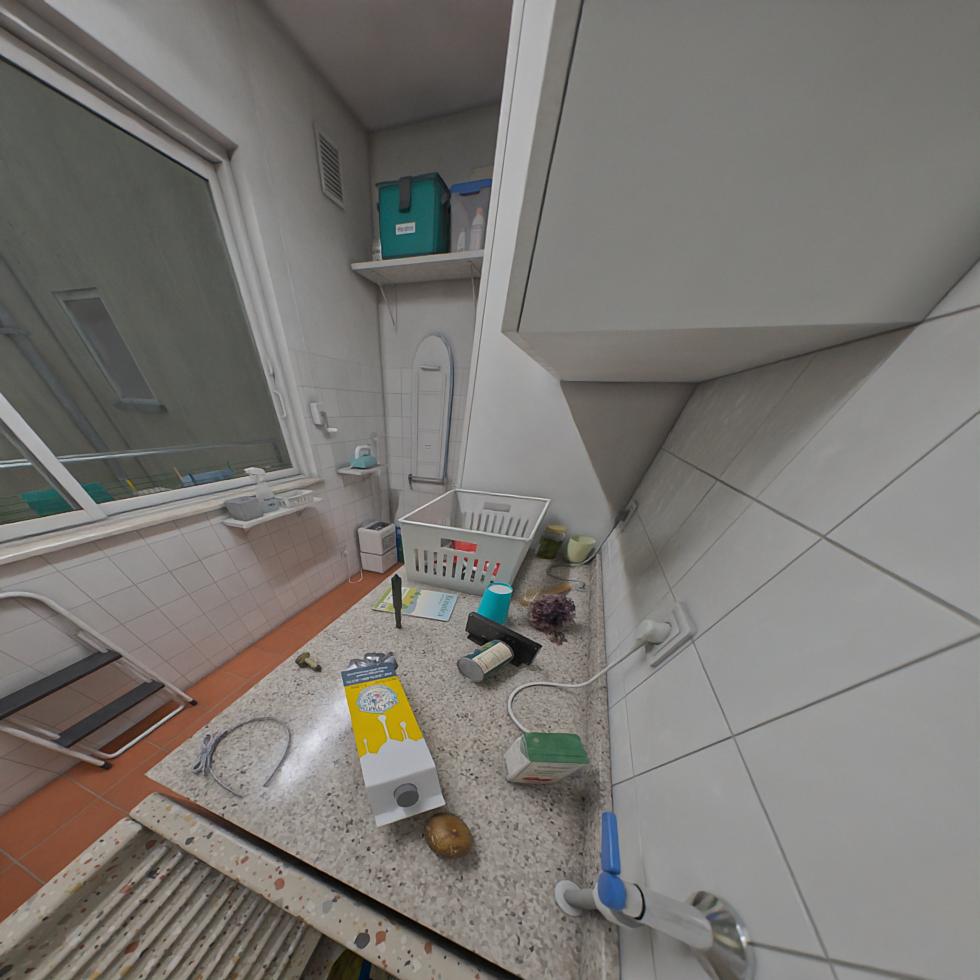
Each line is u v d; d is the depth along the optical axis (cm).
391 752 37.4
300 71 107.8
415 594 82.8
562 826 38.3
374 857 35.1
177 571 131.2
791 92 18.2
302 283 135.1
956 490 16.3
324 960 47.4
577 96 20.6
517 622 74.5
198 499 135.1
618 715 44.1
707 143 20.2
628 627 53.4
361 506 237.7
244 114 98.8
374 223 156.4
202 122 92.3
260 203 111.1
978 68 16.3
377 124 132.3
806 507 25.7
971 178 18.2
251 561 163.7
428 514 90.2
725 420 47.8
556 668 61.7
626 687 45.1
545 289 27.2
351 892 37.5
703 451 51.5
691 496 49.0
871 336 26.2
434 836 33.8
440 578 85.1
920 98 17.2
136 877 37.7
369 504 246.8
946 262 20.2
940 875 12.1
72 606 104.3
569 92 20.6
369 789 34.0
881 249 20.7
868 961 13.0
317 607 221.6
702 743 26.7
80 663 109.0
